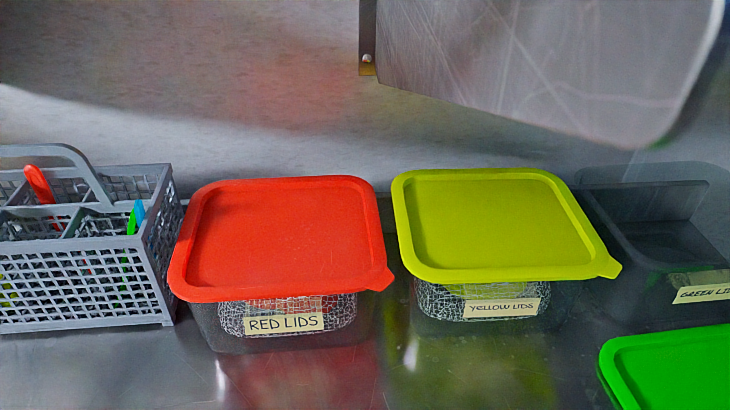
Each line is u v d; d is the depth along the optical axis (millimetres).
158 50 497
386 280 411
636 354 479
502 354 478
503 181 537
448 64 205
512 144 607
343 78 533
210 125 556
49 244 413
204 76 519
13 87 510
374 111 562
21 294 451
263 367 464
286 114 555
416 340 490
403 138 589
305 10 484
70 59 496
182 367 463
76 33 480
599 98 92
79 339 486
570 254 448
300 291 400
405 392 445
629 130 83
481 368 466
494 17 147
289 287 403
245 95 536
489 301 449
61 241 413
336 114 561
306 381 453
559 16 106
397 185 518
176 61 506
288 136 574
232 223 476
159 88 523
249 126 561
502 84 143
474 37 168
